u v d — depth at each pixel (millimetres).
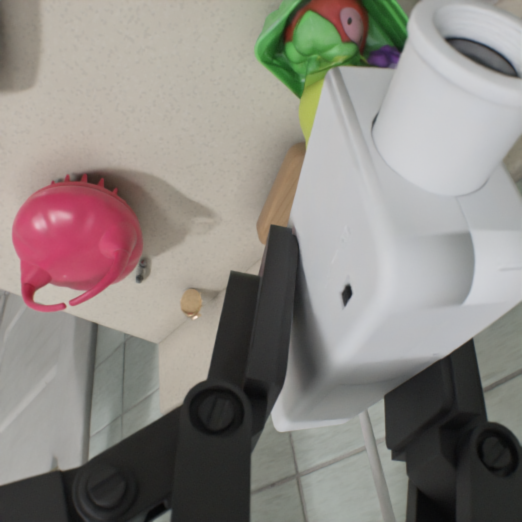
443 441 79
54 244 284
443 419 79
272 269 89
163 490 65
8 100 264
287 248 94
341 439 294
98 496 62
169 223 372
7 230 346
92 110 282
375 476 171
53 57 250
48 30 237
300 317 98
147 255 397
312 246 85
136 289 431
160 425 72
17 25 231
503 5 266
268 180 355
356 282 62
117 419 542
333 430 302
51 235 281
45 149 297
